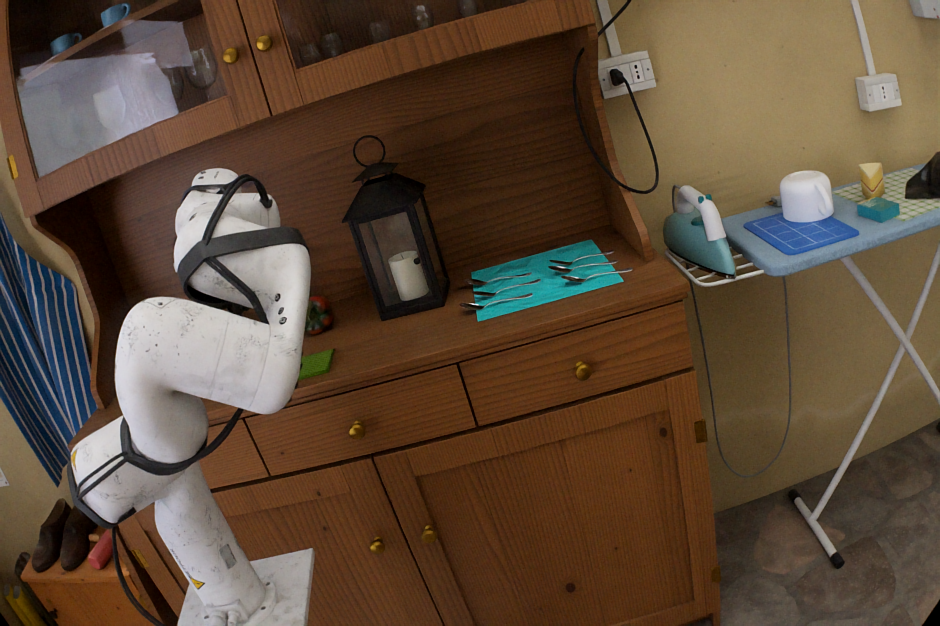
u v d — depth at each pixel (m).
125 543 1.356
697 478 1.294
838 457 1.827
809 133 1.516
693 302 1.649
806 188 1.318
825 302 1.661
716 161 1.538
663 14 1.425
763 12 1.420
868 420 1.557
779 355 1.706
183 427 0.639
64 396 1.588
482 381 1.209
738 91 1.483
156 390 0.595
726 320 1.668
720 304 1.653
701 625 1.499
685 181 1.552
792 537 1.656
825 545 1.551
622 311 1.168
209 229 0.659
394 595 1.378
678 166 1.540
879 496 1.647
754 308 1.660
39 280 1.528
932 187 1.292
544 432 1.246
